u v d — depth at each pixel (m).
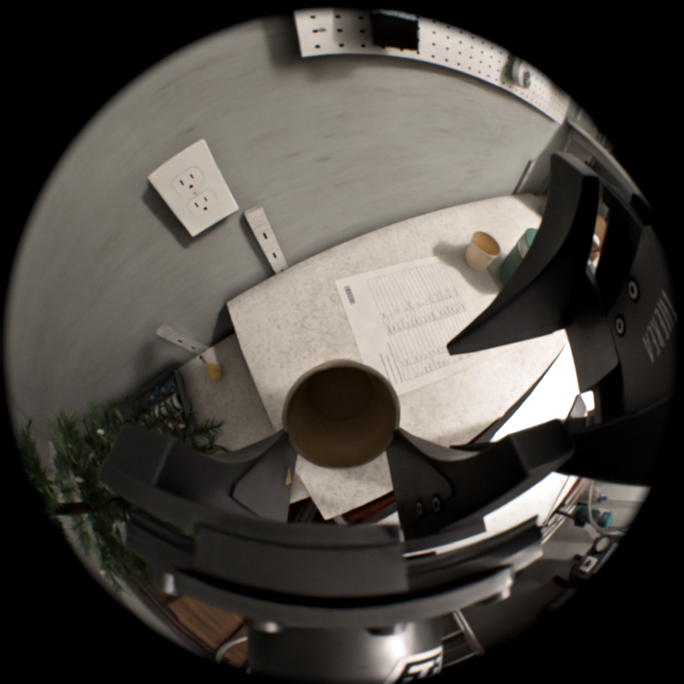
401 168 0.301
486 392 0.319
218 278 0.347
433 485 0.063
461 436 0.304
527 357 0.327
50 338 0.140
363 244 0.408
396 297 0.372
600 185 0.231
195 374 0.475
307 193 0.286
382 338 0.354
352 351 0.352
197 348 0.465
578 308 0.067
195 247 0.265
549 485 0.314
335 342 0.358
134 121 0.055
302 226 0.344
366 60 0.096
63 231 0.077
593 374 0.056
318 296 0.382
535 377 0.316
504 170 0.357
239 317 0.382
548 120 0.146
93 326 0.222
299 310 0.377
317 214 0.334
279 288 0.392
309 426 0.144
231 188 0.218
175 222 0.210
